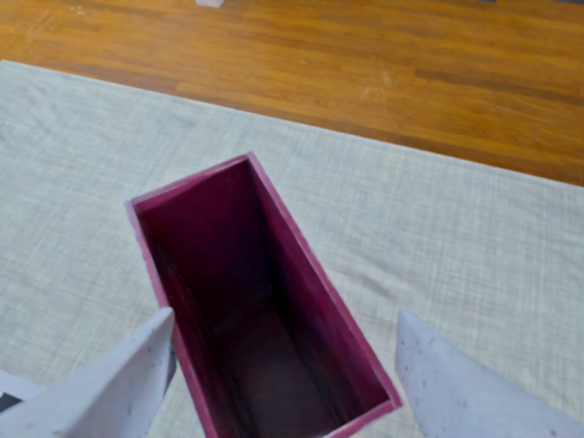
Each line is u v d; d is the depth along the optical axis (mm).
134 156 377
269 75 1743
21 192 360
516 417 65
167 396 266
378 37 1850
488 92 1637
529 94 1623
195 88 1719
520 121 1548
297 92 1680
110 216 343
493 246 313
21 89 434
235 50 1842
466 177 349
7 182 367
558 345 273
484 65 1724
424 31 1861
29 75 446
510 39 1809
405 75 1709
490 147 1487
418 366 99
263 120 394
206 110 404
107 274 315
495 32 1839
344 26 1904
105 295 306
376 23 1907
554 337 276
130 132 393
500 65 1720
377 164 360
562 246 311
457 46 1796
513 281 298
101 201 351
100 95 423
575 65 1704
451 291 296
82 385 75
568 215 325
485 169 352
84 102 418
